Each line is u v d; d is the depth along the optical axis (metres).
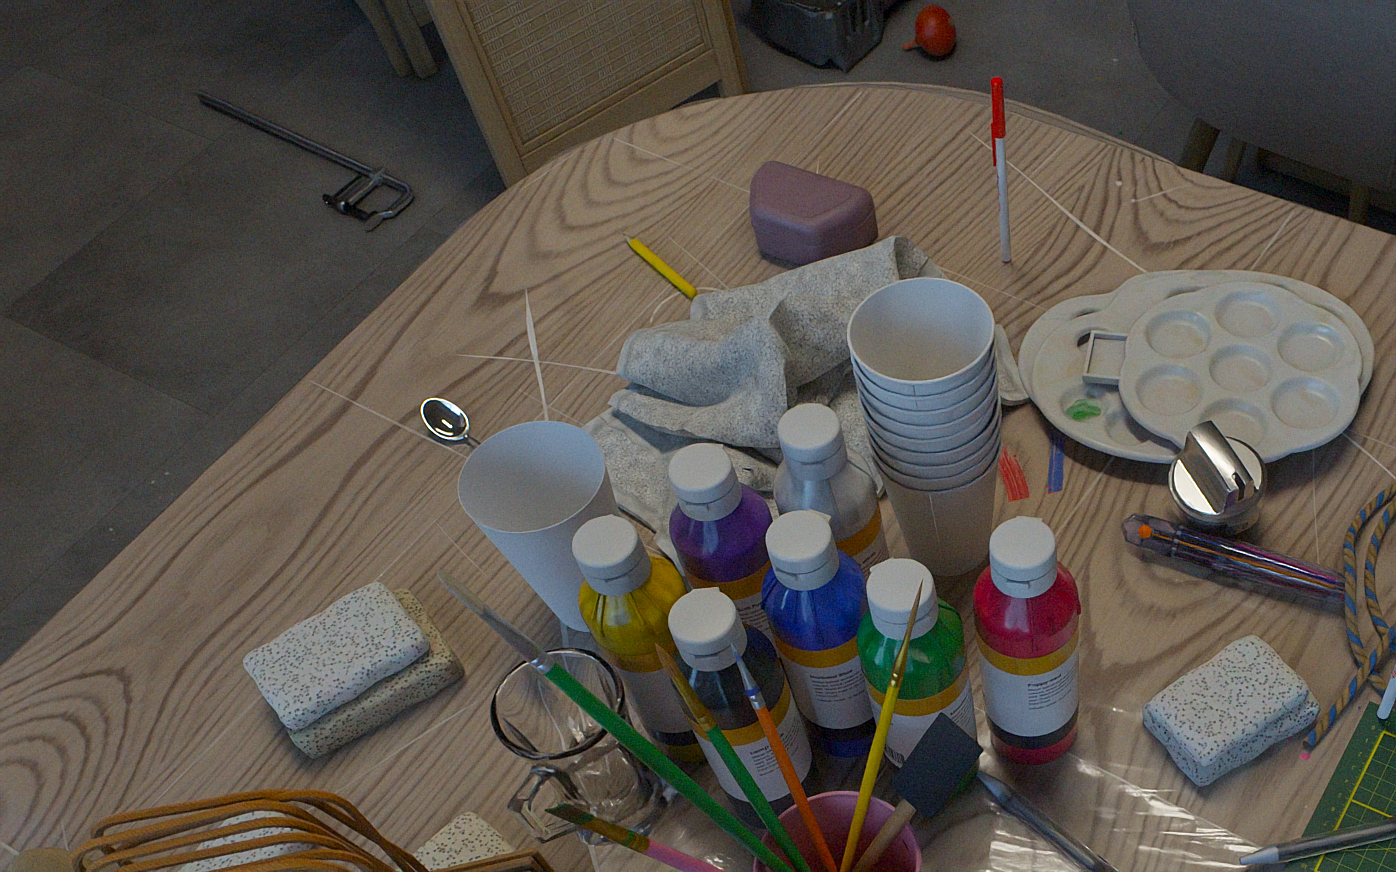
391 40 2.191
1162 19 1.450
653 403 0.840
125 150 2.177
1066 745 0.730
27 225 2.099
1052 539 0.600
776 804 0.696
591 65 1.938
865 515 0.673
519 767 0.744
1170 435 0.805
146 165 2.158
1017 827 0.719
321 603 0.800
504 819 0.729
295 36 2.304
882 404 0.663
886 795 0.730
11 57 2.299
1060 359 0.849
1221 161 2.091
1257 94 1.426
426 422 0.850
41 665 0.785
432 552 0.815
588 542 0.607
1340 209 2.033
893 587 0.590
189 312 2.000
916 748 0.567
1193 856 0.708
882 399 0.663
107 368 1.951
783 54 2.244
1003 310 0.896
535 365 0.882
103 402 1.920
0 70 2.283
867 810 0.628
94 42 2.312
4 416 1.913
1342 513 0.810
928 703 0.635
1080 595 0.787
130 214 2.105
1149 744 0.739
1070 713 0.705
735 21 2.289
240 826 0.403
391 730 0.758
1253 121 1.460
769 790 0.681
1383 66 1.320
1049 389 0.838
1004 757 0.739
